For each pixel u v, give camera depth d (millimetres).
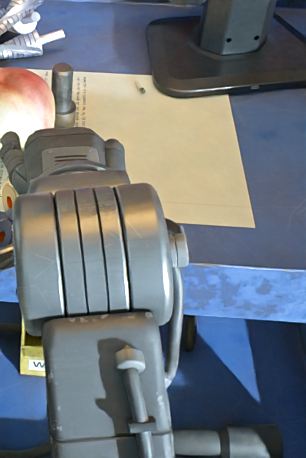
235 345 975
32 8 810
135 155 728
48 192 369
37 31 889
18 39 836
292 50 832
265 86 796
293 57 822
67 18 909
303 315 583
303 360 958
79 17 911
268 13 802
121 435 333
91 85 811
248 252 639
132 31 888
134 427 325
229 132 753
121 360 330
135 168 715
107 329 338
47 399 354
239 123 763
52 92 739
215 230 657
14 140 556
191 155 728
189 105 785
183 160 723
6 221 632
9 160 536
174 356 365
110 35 882
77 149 489
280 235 652
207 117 770
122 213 347
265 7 792
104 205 351
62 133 512
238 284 567
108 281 338
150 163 720
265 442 835
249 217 668
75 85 811
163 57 825
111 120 767
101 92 802
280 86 799
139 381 328
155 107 782
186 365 954
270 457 833
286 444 876
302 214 670
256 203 681
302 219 666
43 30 891
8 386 933
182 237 365
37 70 831
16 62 843
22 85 687
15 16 800
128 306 344
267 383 934
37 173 477
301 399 918
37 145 503
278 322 1000
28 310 344
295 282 560
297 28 890
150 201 350
